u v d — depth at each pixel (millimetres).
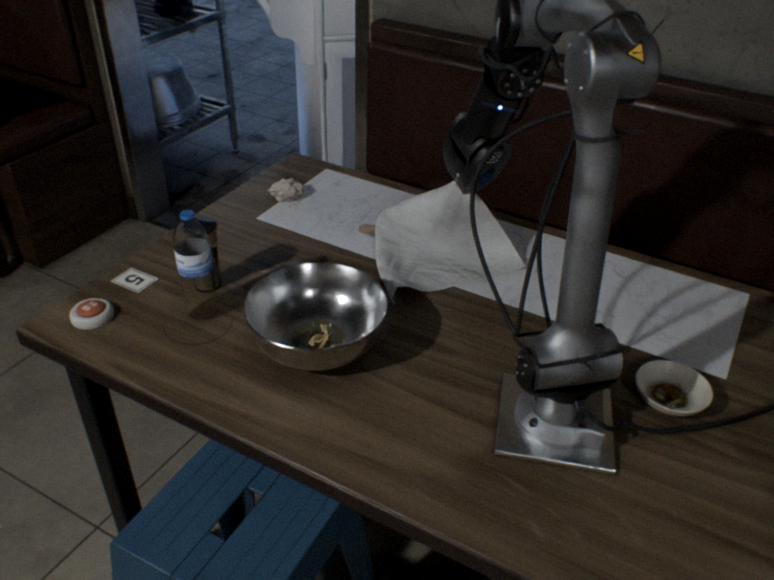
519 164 1678
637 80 699
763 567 793
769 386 1023
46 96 2441
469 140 1058
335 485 866
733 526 834
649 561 795
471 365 1039
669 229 1578
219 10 2773
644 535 821
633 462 905
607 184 757
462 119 1064
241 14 4740
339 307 1105
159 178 2653
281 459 896
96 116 2413
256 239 1284
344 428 935
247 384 994
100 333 1070
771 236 1477
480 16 1638
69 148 2357
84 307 1086
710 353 1073
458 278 1204
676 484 880
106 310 1091
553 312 1140
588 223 778
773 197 1436
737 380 1031
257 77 3855
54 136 2295
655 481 883
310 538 1124
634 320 1130
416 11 1708
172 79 2786
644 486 876
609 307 1155
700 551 807
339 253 1257
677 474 892
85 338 1060
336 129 2322
